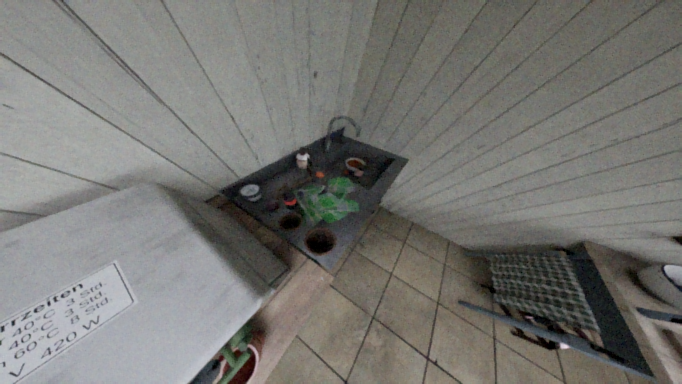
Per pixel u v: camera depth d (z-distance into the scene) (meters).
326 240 0.517
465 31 0.465
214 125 0.380
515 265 0.898
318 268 0.459
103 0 0.183
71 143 0.235
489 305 1.084
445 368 0.851
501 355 0.909
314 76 0.523
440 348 0.906
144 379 0.131
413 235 1.427
